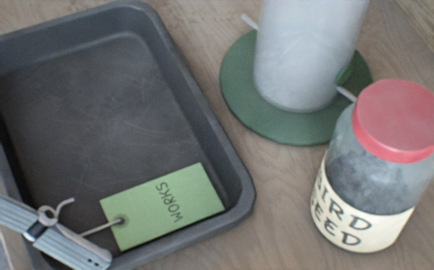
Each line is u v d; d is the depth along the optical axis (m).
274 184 0.717
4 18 0.826
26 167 0.713
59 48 0.793
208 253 0.671
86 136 0.737
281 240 0.682
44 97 0.762
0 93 0.763
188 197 0.697
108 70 0.787
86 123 0.746
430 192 0.719
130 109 0.758
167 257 0.667
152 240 0.674
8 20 0.825
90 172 0.713
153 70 0.790
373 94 0.567
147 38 0.802
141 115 0.755
